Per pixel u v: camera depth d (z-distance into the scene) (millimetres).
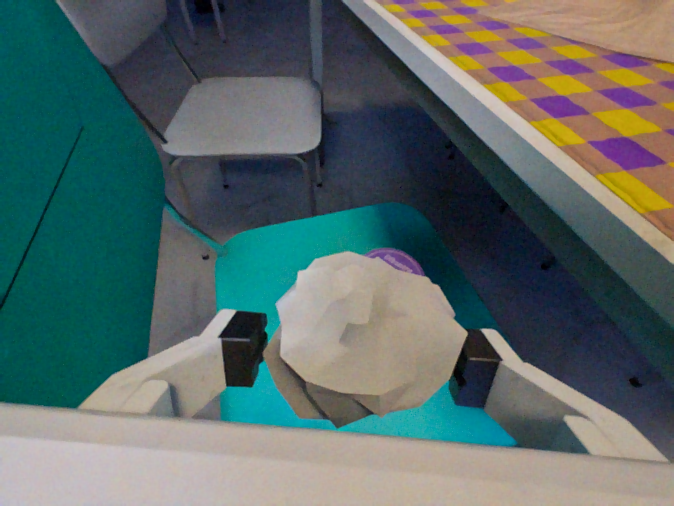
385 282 75
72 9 477
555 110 212
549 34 314
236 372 82
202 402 77
